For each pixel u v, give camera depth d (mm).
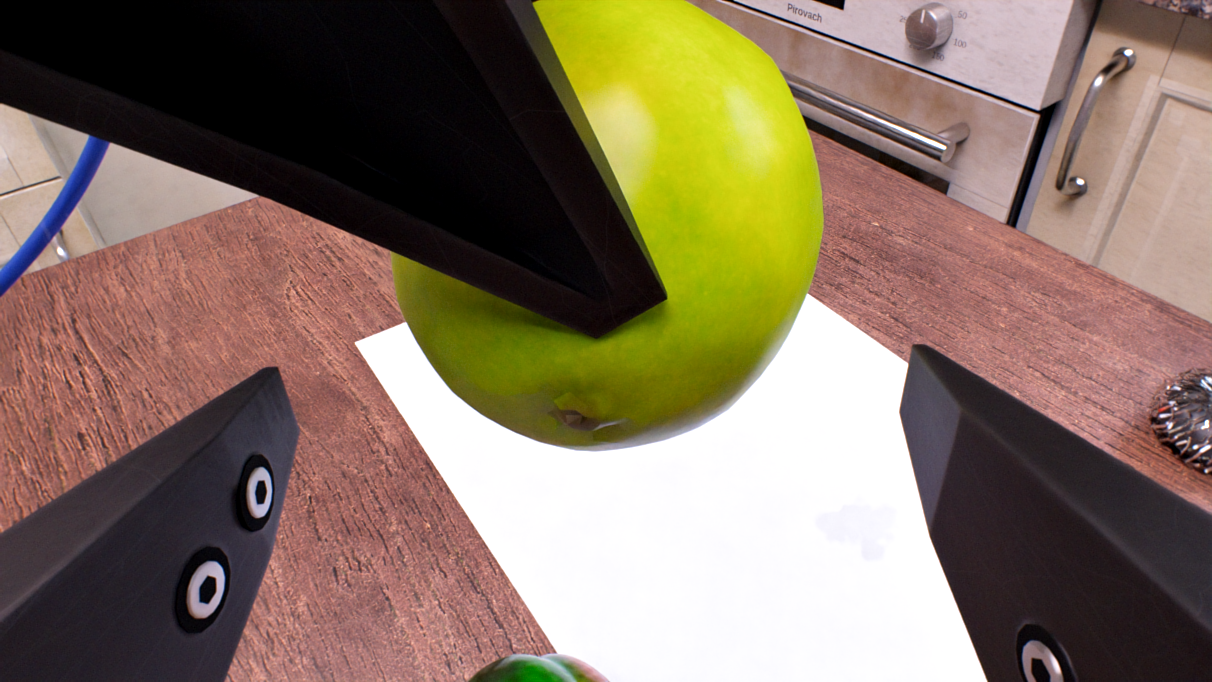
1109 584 62
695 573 434
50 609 63
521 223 89
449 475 493
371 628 419
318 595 434
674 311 100
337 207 80
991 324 576
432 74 78
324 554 454
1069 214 829
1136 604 59
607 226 86
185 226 722
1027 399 519
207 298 639
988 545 79
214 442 82
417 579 439
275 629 420
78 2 73
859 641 401
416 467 499
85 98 67
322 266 665
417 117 81
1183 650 55
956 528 84
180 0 73
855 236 665
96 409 550
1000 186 832
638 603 422
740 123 102
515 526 462
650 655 401
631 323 99
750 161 101
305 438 521
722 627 410
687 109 99
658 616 416
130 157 1350
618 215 86
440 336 109
